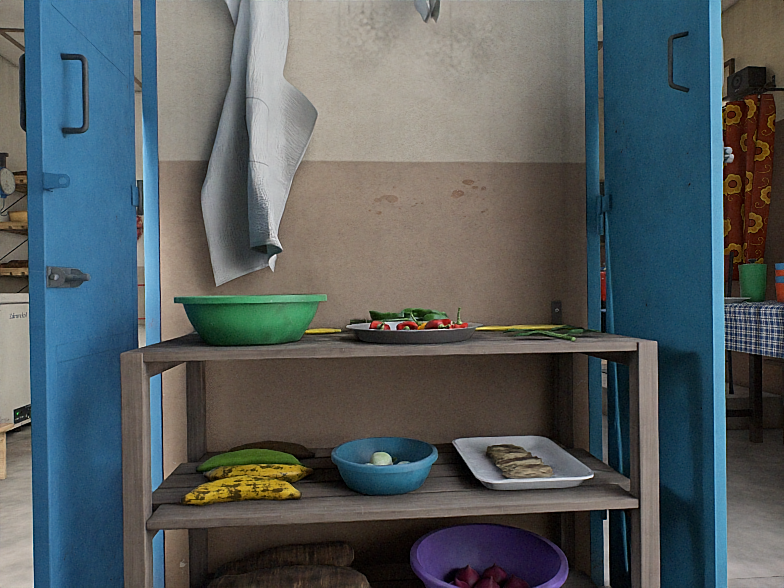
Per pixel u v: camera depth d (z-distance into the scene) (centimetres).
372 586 139.8
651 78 132.2
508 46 156.3
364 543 153.7
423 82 154.5
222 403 150.5
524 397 157.1
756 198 327.2
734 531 193.2
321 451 146.1
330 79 152.5
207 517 104.2
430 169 154.7
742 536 189.3
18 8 362.3
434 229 154.9
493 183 156.1
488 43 155.9
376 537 153.9
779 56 331.2
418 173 154.5
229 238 145.9
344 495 114.8
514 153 156.6
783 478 245.4
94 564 117.4
